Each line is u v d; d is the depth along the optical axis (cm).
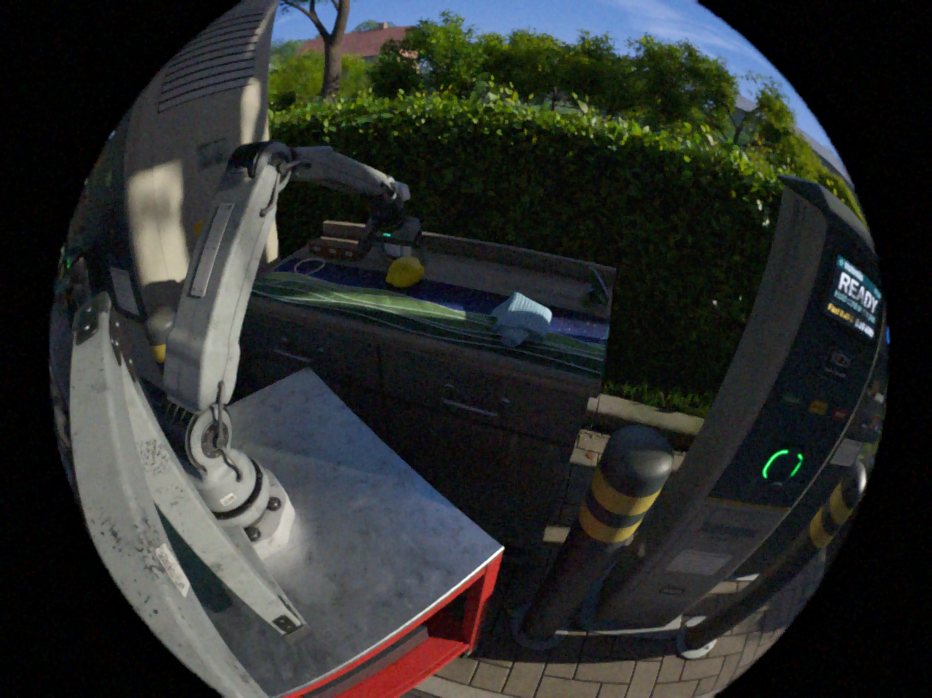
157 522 8.5
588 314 96.6
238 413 77.4
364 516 61.8
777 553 105.3
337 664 41.0
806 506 90.2
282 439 73.2
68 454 126.8
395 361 91.3
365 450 72.9
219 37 66.9
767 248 149.7
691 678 83.9
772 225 141.6
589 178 166.6
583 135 165.7
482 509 111.9
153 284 87.8
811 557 55.9
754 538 70.1
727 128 1417.4
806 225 40.5
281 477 66.1
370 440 74.9
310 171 51.2
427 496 65.9
